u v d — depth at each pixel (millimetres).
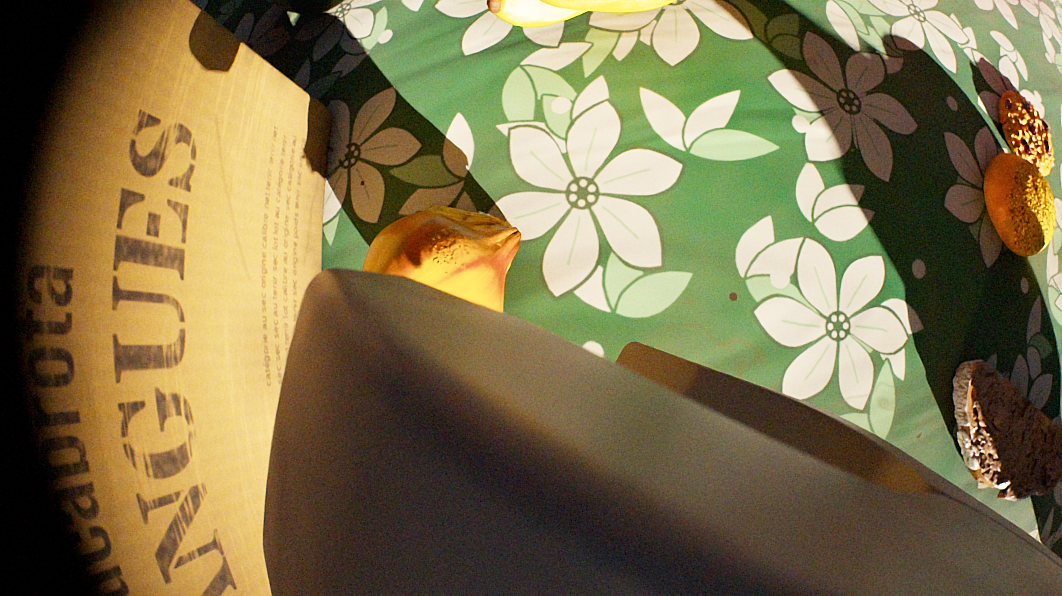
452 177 232
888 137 229
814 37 235
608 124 232
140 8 68
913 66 233
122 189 82
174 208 112
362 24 244
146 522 74
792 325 222
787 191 228
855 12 237
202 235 129
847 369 220
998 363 216
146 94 86
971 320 219
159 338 102
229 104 139
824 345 221
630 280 226
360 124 236
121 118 76
